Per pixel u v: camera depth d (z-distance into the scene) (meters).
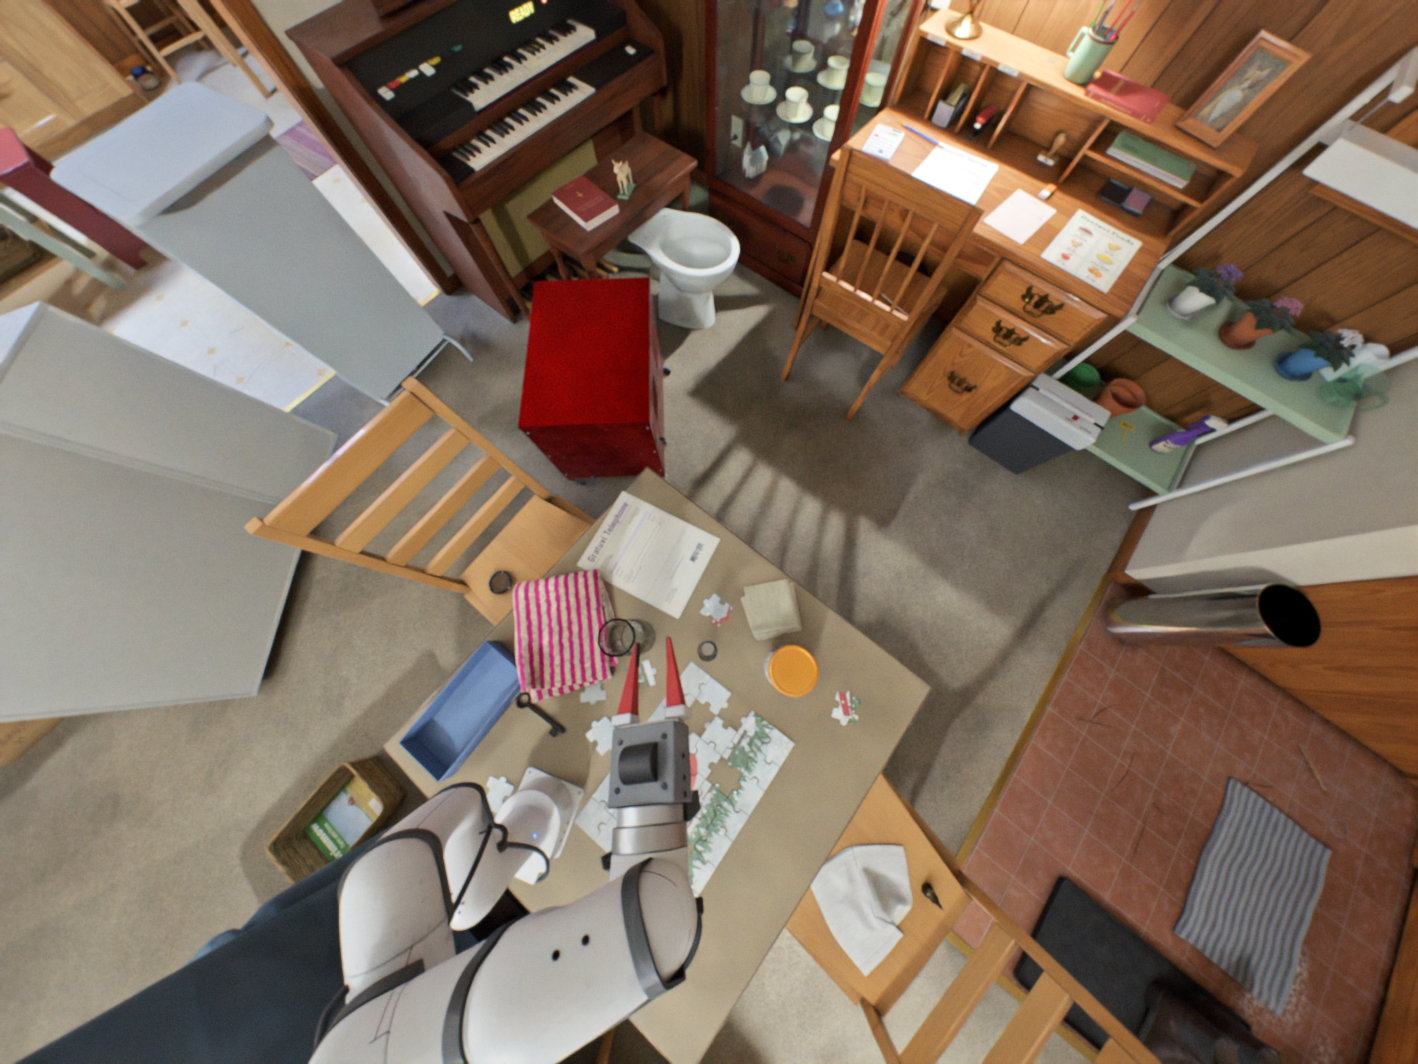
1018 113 1.232
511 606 1.112
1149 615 1.381
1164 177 1.072
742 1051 1.165
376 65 1.155
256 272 1.161
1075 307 1.125
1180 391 1.565
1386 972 1.217
